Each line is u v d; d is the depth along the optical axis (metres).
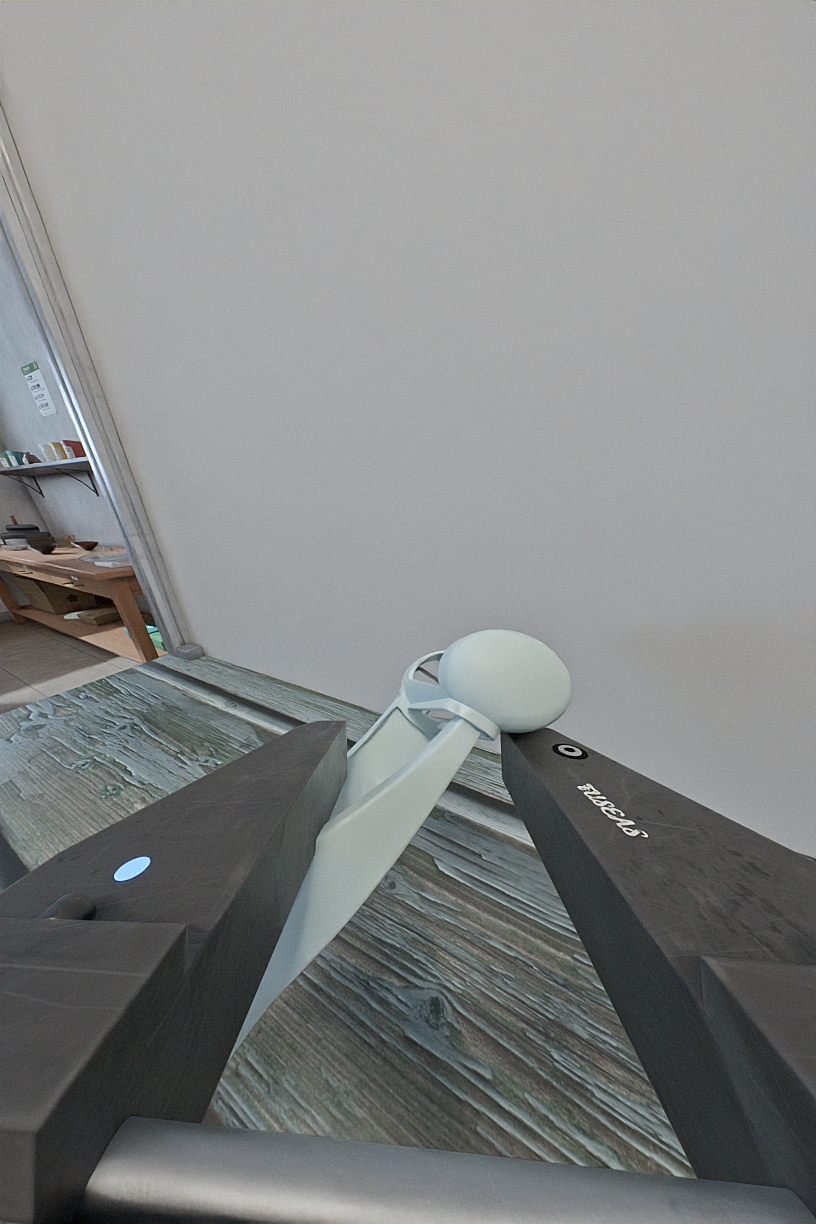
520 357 0.179
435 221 0.171
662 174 0.133
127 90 0.213
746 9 0.111
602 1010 0.152
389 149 0.167
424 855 0.220
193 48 0.187
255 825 0.053
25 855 0.216
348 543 0.290
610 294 0.154
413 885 0.202
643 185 0.136
